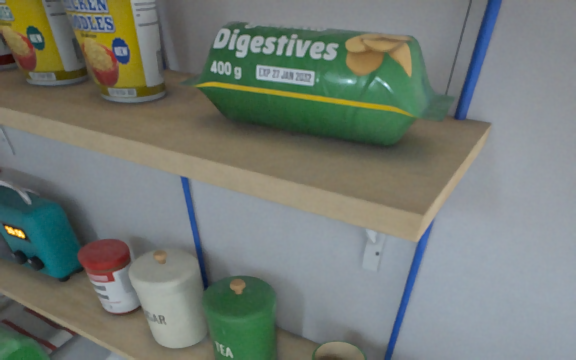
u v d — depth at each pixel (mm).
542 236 386
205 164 270
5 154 796
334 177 250
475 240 423
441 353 553
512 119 338
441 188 241
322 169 259
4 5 346
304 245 550
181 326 624
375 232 461
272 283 638
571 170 340
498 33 307
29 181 818
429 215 228
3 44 437
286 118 289
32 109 341
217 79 286
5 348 746
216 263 679
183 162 279
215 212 597
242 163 263
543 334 455
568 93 309
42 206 692
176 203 629
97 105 355
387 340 590
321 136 307
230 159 268
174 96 383
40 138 700
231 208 575
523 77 316
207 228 631
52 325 958
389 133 267
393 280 512
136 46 331
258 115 297
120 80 345
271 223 555
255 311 516
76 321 703
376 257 495
